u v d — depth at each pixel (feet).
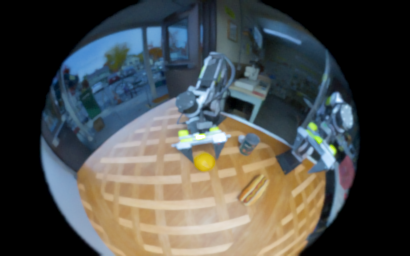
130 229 0.600
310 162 1.194
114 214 0.689
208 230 0.734
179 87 4.513
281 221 0.627
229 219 0.822
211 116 1.731
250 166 1.313
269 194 0.978
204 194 1.068
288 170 1.153
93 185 0.898
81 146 2.092
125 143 1.609
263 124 5.551
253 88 3.144
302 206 0.654
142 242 0.493
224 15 1.028
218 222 0.806
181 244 0.576
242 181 1.164
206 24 1.404
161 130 1.842
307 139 0.623
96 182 0.960
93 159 1.272
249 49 3.939
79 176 0.887
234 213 0.872
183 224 0.789
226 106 5.689
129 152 1.470
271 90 10.026
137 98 8.746
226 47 2.512
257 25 2.397
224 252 0.466
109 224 0.521
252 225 0.713
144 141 1.648
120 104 8.262
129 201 0.905
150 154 1.462
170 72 4.193
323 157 0.346
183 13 1.023
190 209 0.932
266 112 6.646
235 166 1.327
